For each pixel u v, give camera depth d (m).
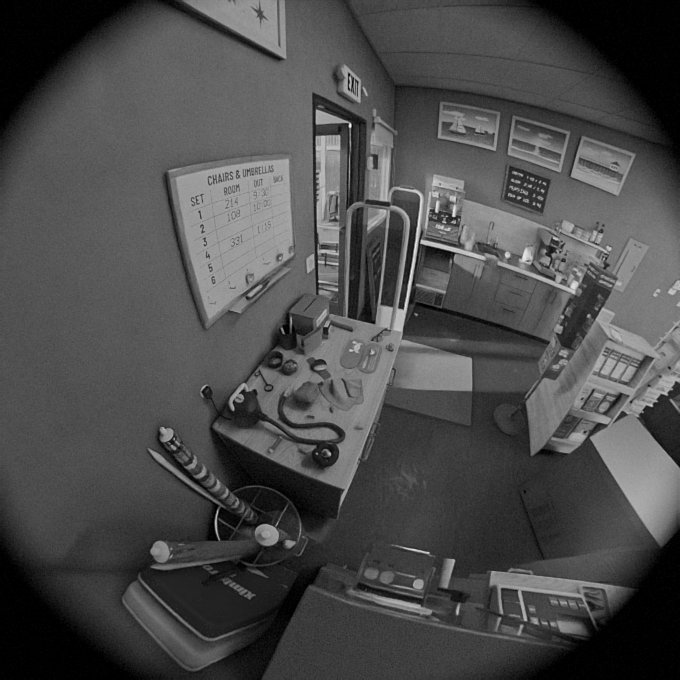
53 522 0.259
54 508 0.266
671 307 1.571
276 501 1.152
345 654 0.126
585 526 0.664
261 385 1.018
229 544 0.640
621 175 1.268
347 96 1.012
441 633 0.134
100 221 0.321
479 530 1.125
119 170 0.311
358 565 1.050
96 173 0.269
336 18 0.620
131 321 0.475
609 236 1.708
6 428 0.198
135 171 0.347
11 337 0.204
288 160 0.839
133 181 0.354
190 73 0.322
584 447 0.807
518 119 1.526
